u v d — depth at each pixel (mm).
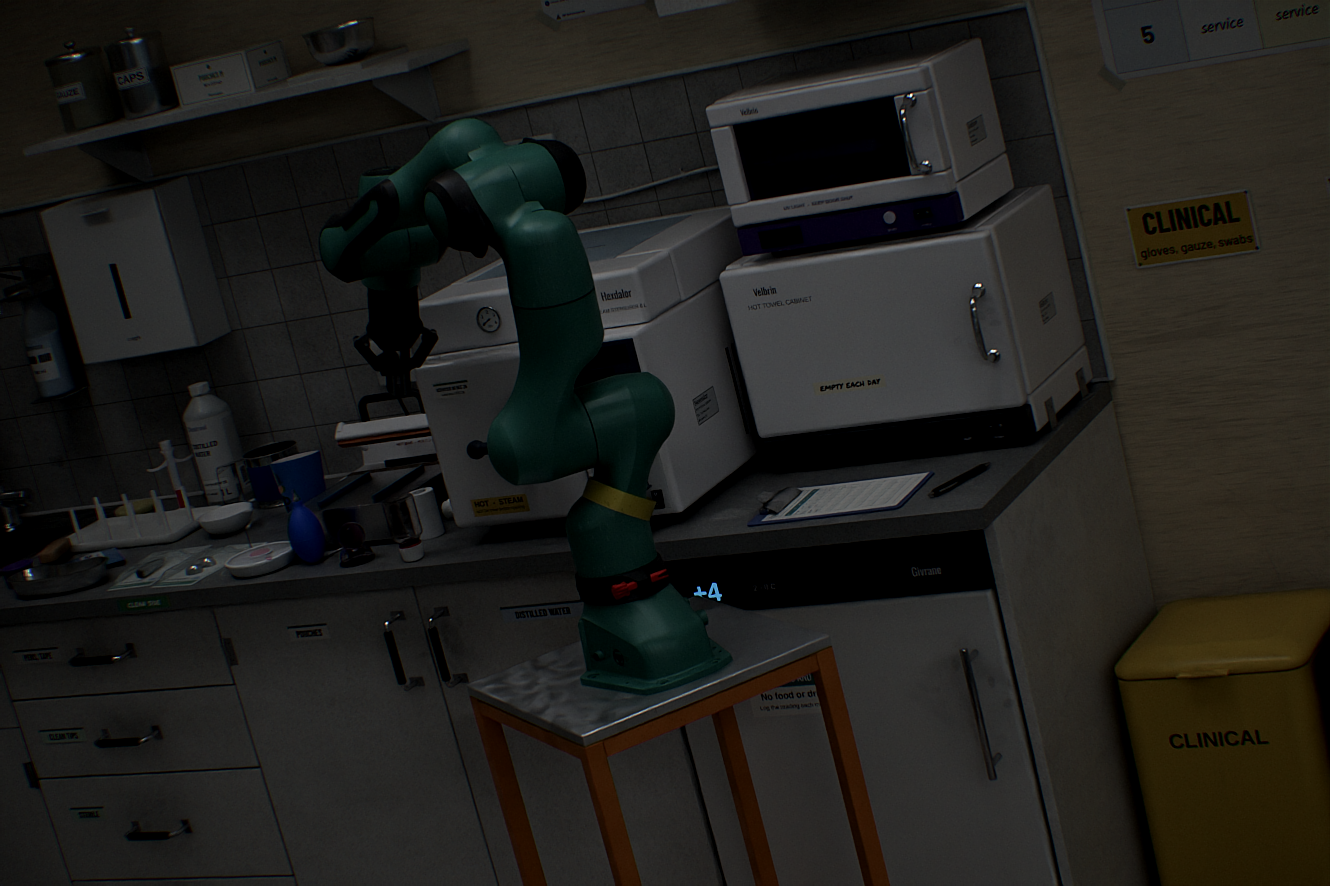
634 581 3511
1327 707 3872
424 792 4254
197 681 4389
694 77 4302
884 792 3883
